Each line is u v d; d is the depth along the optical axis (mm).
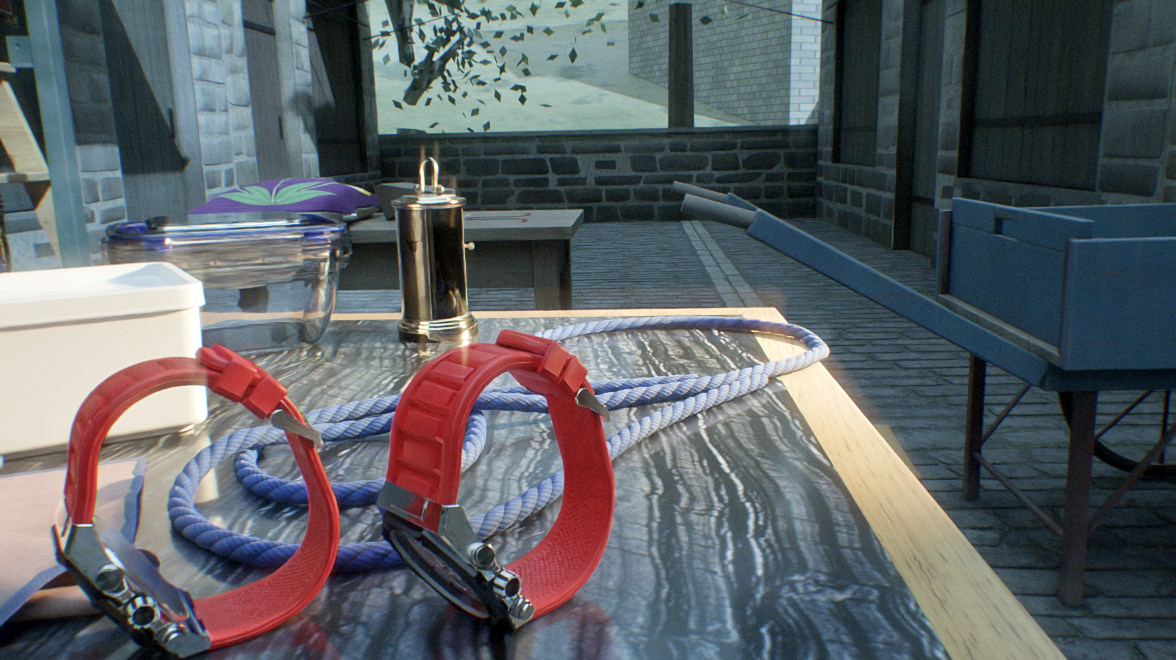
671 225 9942
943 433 2857
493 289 5862
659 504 362
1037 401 3165
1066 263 1620
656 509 357
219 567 317
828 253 1675
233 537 320
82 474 238
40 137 4672
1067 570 1785
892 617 274
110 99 5168
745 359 596
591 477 300
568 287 2487
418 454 255
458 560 247
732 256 7254
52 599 278
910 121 7141
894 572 302
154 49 5915
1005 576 1927
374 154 10291
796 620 274
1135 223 2255
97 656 264
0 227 1983
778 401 500
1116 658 1626
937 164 6208
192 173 6250
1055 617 1773
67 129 1935
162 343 451
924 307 1688
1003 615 275
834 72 9389
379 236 2066
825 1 9788
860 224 8341
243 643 268
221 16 6552
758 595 289
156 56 5938
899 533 333
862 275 1680
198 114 6191
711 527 340
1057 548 2060
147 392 245
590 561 294
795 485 379
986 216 2035
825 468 398
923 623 271
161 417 458
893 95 7256
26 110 4584
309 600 278
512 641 265
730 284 5867
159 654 264
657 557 316
